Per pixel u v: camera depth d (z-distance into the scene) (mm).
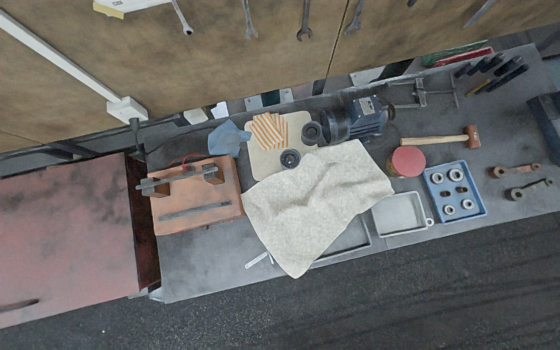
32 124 725
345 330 1542
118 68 586
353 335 1535
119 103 691
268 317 1572
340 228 836
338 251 831
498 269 1584
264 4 509
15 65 519
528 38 1906
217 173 716
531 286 1559
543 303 1538
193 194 789
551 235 1615
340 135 804
